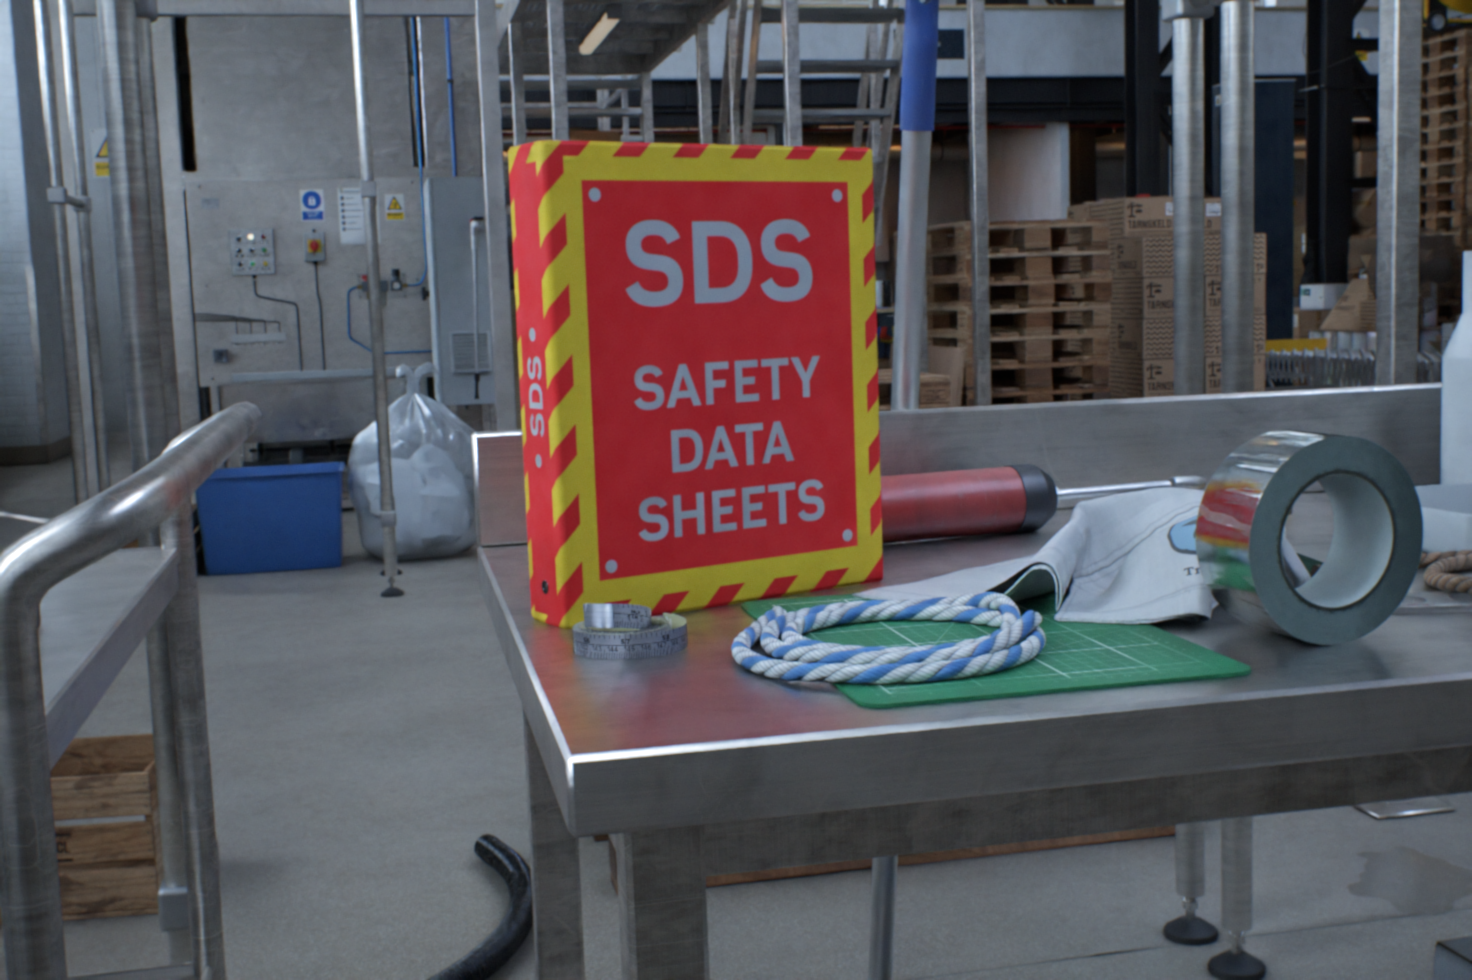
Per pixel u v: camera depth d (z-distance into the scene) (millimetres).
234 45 8689
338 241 8828
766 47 19519
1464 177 13344
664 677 918
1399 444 1608
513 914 2859
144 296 2167
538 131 21480
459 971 2634
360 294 8878
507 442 1423
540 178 1028
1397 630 973
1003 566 1223
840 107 19835
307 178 8766
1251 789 888
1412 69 3258
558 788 811
